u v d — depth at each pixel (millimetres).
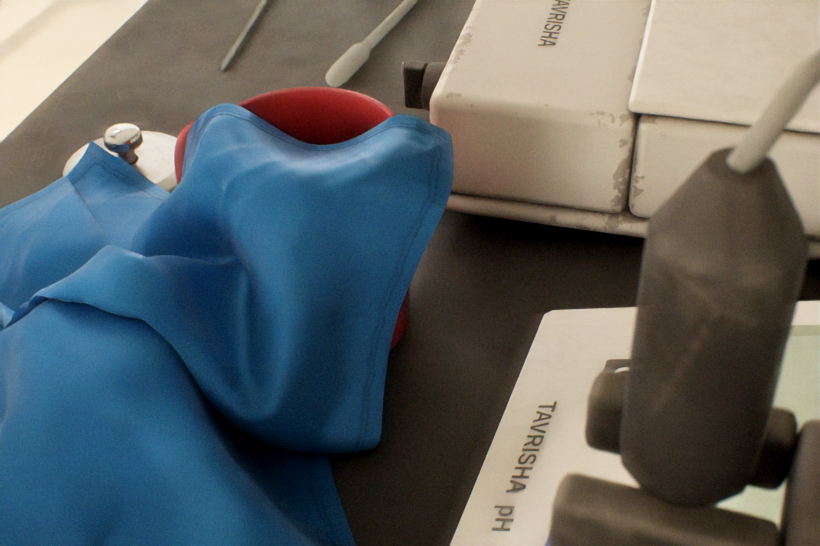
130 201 595
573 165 557
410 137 486
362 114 517
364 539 452
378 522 458
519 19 609
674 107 531
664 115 535
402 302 525
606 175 556
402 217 474
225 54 738
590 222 575
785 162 528
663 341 147
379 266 479
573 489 165
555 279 567
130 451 418
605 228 575
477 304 554
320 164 473
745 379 147
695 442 154
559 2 621
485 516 418
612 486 165
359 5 785
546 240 590
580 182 562
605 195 563
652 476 161
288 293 451
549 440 440
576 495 164
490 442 489
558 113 543
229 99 697
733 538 158
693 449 155
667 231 141
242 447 479
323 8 782
